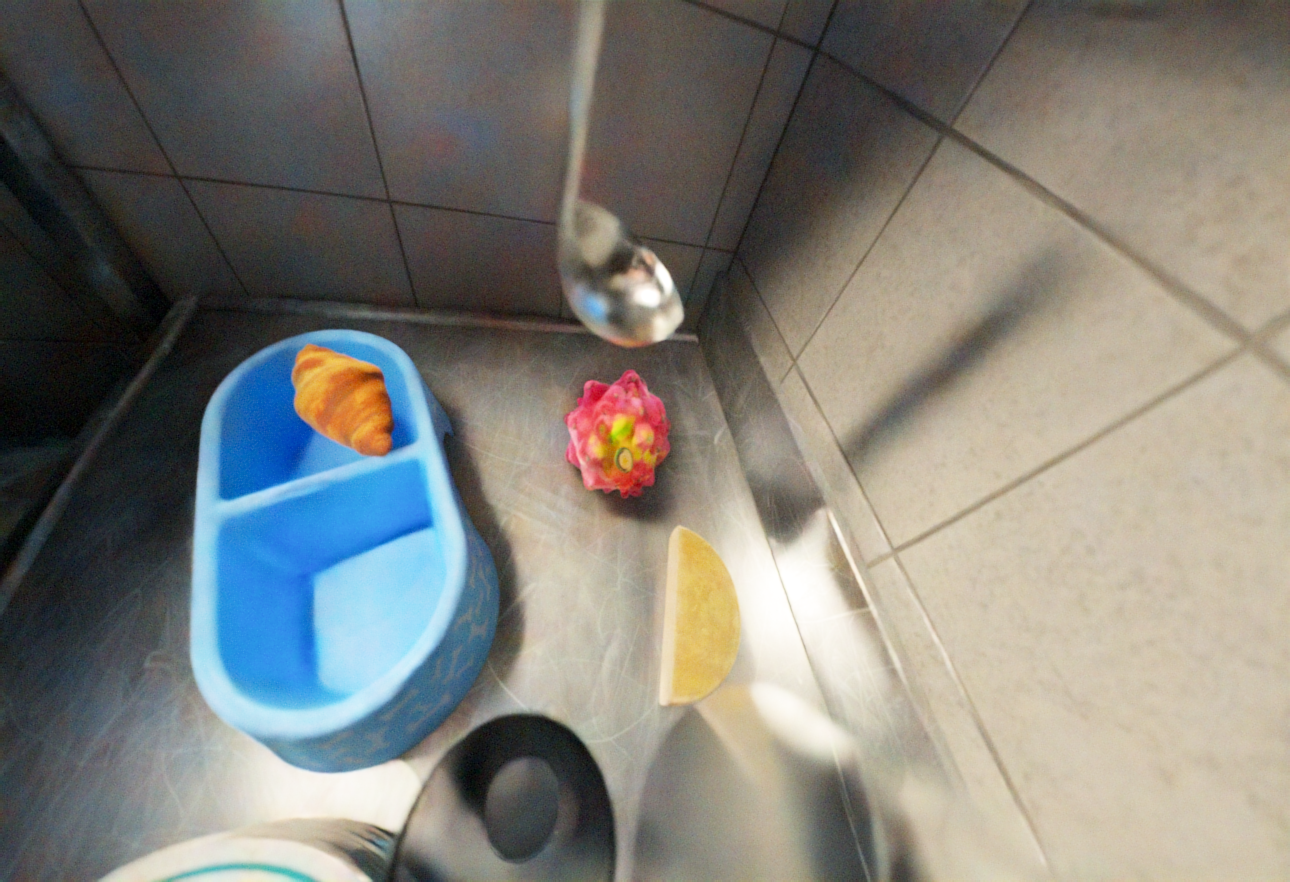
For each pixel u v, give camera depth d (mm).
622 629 324
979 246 228
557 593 327
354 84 310
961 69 234
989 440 225
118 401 310
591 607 328
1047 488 198
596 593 335
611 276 225
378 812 225
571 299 178
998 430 221
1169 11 149
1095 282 178
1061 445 192
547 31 312
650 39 329
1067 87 184
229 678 187
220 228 366
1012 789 212
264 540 250
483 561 294
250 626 220
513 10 298
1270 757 127
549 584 329
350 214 384
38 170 269
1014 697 212
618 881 235
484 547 319
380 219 394
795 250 395
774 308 432
